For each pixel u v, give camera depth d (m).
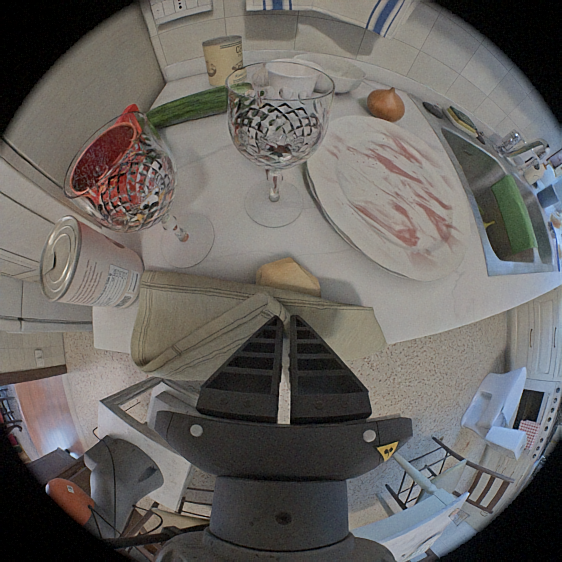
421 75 0.250
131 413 0.914
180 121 0.232
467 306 0.223
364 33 0.176
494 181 0.379
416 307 0.216
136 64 0.148
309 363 0.116
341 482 0.051
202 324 0.187
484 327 1.173
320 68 0.170
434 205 0.230
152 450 0.405
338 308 0.164
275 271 0.187
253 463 0.058
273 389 0.094
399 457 0.808
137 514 0.609
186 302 0.183
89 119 0.123
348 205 0.209
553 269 0.288
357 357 0.202
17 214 0.087
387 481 0.920
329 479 0.052
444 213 0.230
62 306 0.634
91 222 0.192
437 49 0.142
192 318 0.188
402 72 0.263
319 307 0.163
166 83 0.283
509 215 0.351
